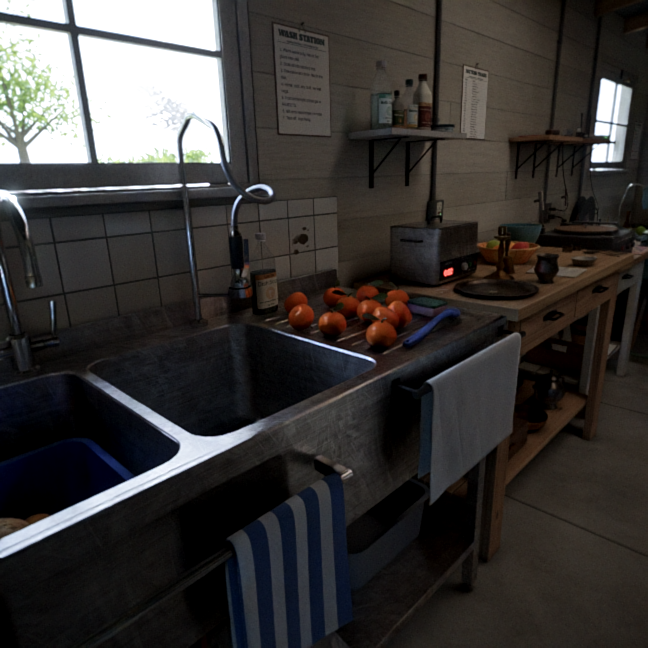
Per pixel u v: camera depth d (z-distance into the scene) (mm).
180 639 694
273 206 1442
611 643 1357
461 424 1047
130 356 1106
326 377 1120
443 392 964
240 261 1214
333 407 836
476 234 1742
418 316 1325
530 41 2401
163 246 1218
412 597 1284
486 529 1623
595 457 2233
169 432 741
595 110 3215
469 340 1155
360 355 1036
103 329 1138
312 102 1478
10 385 943
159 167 1186
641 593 1513
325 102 1516
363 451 935
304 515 711
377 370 951
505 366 1164
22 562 512
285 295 1527
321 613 783
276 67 1363
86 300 1109
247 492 735
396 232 1674
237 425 1296
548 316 1623
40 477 915
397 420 1002
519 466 1837
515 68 2343
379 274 1876
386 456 997
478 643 1369
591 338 2447
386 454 996
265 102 1361
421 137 1667
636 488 2008
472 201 2282
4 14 920
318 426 816
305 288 1584
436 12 1831
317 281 1618
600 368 2253
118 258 1143
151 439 782
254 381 1323
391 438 998
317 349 1124
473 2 1992
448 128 1759
